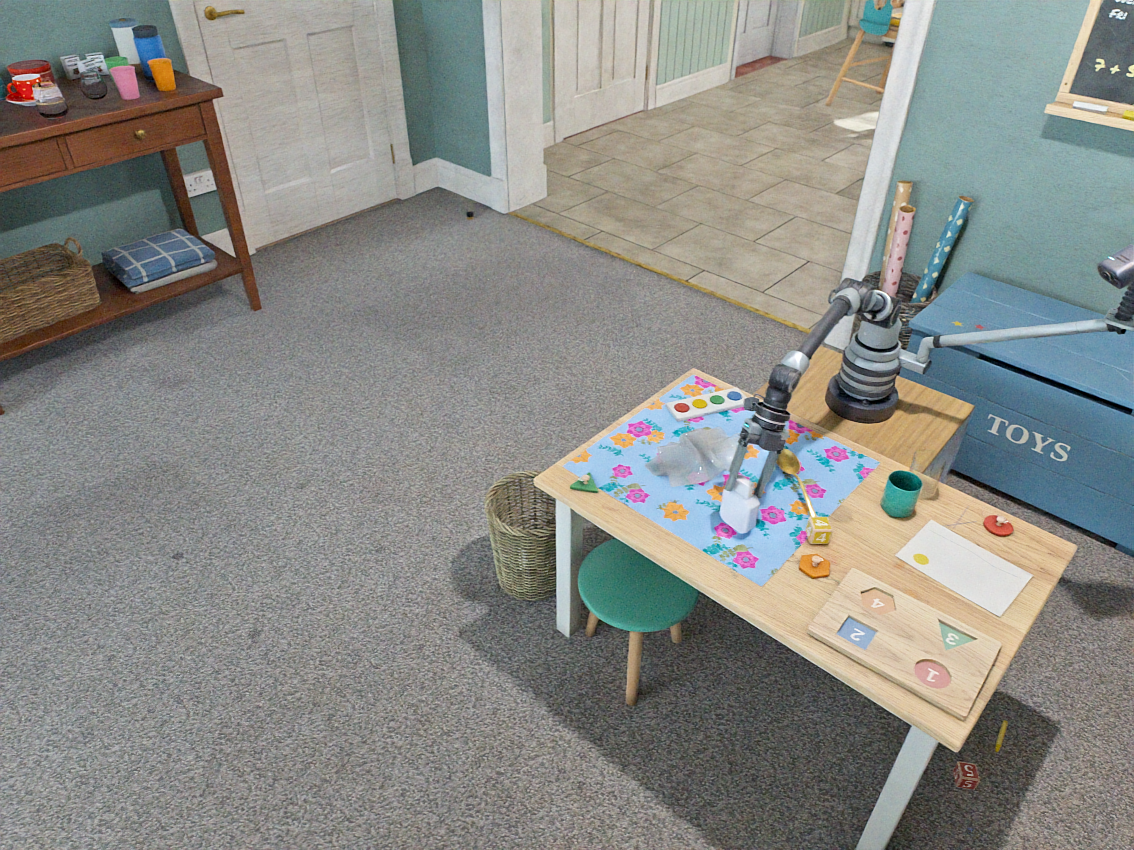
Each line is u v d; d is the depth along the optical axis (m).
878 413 2.059
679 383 2.098
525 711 1.935
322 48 3.691
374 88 3.960
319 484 2.559
